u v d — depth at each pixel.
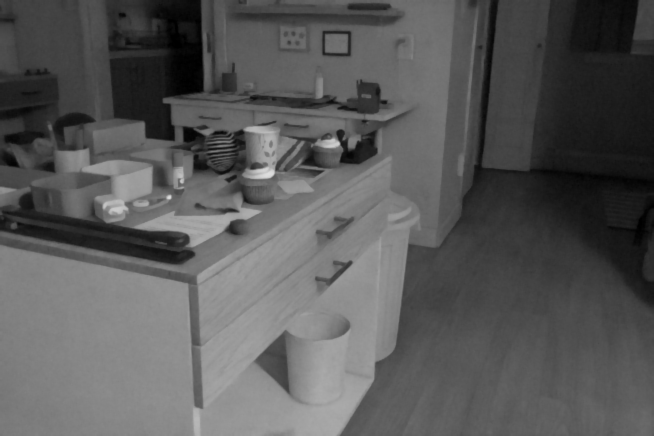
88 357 0.959
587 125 4.790
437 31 2.886
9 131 3.912
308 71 3.187
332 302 1.824
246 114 2.764
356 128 2.687
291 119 2.685
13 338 1.017
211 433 1.577
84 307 0.932
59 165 1.249
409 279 2.762
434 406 1.840
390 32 2.971
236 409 1.677
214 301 0.883
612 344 2.231
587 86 4.717
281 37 3.183
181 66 4.593
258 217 1.085
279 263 1.072
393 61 3.003
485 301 2.558
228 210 1.100
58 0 3.679
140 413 0.947
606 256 3.104
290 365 1.704
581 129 4.814
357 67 3.081
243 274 0.954
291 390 1.735
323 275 1.284
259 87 3.320
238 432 1.583
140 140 1.444
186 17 5.491
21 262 0.960
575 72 4.723
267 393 1.753
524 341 2.237
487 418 1.789
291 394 1.742
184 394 0.900
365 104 2.531
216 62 3.362
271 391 1.763
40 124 3.958
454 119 3.184
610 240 3.344
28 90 3.634
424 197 3.128
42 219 0.960
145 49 4.230
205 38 3.415
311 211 1.176
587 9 4.442
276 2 3.036
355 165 1.508
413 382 1.962
